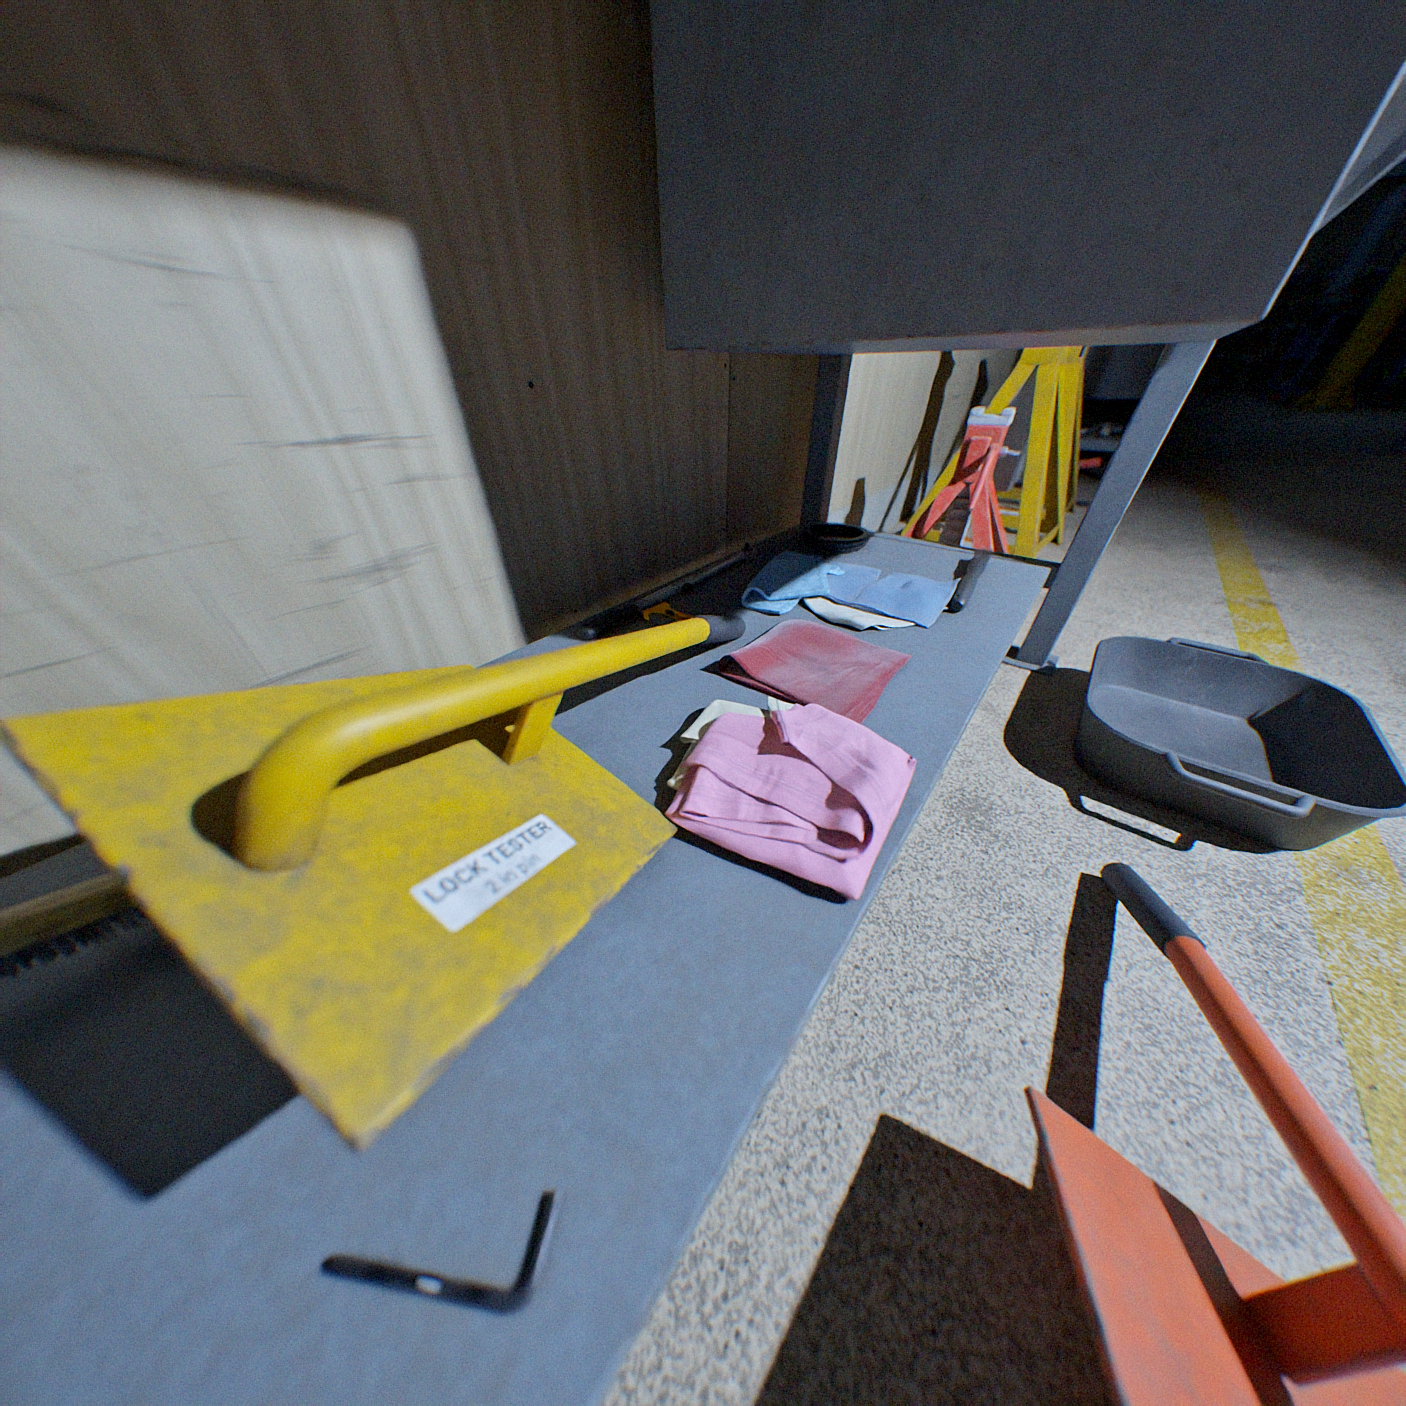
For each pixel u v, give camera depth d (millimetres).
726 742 400
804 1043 406
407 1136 217
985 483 1062
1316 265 7522
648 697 506
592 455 633
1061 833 583
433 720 213
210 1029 254
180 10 288
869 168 360
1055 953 465
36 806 366
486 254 456
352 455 435
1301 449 3018
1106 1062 392
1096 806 618
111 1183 206
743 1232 318
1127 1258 239
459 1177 206
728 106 396
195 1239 192
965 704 486
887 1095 376
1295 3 234
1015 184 319
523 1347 169
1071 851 561
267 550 414
